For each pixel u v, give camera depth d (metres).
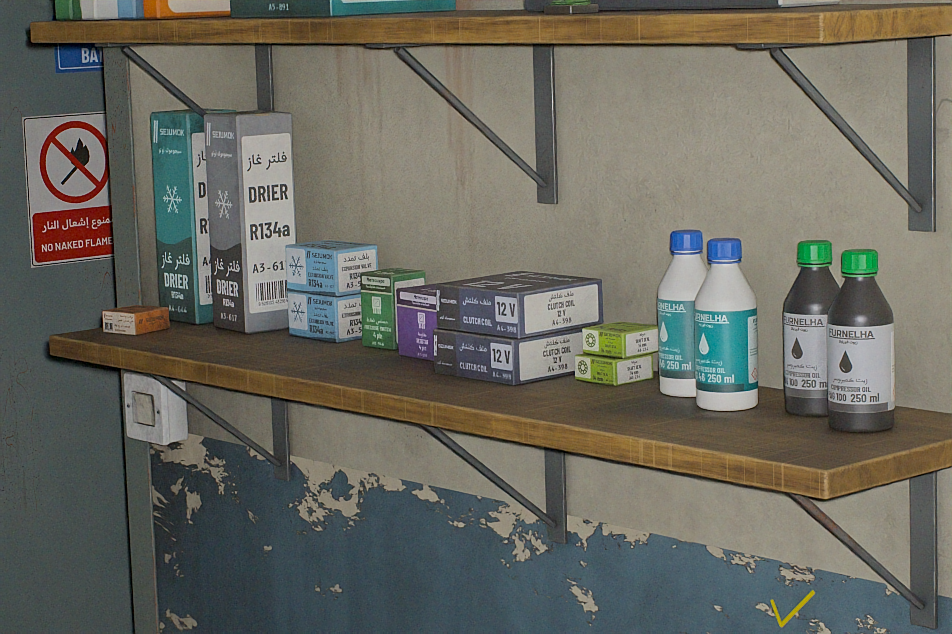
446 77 2.525
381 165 2.625
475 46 2.484
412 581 2.674
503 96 2.461
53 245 4.060
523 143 2.446
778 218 2.196
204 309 2.742
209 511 2.965
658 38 1.927
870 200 2.112
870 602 2.170
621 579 2.415
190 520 3.000
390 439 2.673
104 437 4.163
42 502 4.092
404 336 2.467
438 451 2.611
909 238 2.085
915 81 2.048
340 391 2.305
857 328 1.976
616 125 2.341
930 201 2.051
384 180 2.625
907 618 2.139
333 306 2.570
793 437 1.983
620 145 2.340
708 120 2.248
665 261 2.313
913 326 2.093
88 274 4.111
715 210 2.255
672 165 2.290
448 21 2.119
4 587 4.057
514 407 2.160
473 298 2.306
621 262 2.359
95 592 4.180
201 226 2.729
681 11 2.018
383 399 2.256
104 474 4.170
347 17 2.269
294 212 2.678
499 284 2.324
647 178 2.318
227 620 2.965
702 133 2.255
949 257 2.054
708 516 2.311
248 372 2.418
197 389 2.952
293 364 2.442
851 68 2.110
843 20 1.814
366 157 2.644
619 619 2.425
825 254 2.058
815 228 2.164
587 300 2.326
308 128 2.717
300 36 2.284
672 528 2.351
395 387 2.286
